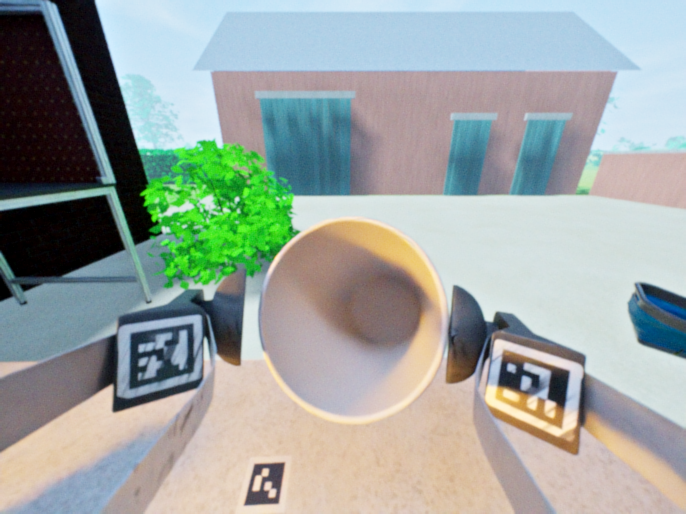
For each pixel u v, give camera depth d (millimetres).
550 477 252
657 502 233
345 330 194
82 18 2408
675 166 5288
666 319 1247
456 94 6214
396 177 6973
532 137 6534
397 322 204
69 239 2291
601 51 6244
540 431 59
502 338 68
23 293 1788
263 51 6244
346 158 6726
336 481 249
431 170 6903
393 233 105
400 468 259
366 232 123
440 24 7055
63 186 1315
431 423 303
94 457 269
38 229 2058
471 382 359
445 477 252
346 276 191
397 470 257
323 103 6234
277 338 122
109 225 2684
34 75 1311
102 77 2608
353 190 7108
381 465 262
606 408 52
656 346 1346
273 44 6436
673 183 5321
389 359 161
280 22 7123
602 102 6283
